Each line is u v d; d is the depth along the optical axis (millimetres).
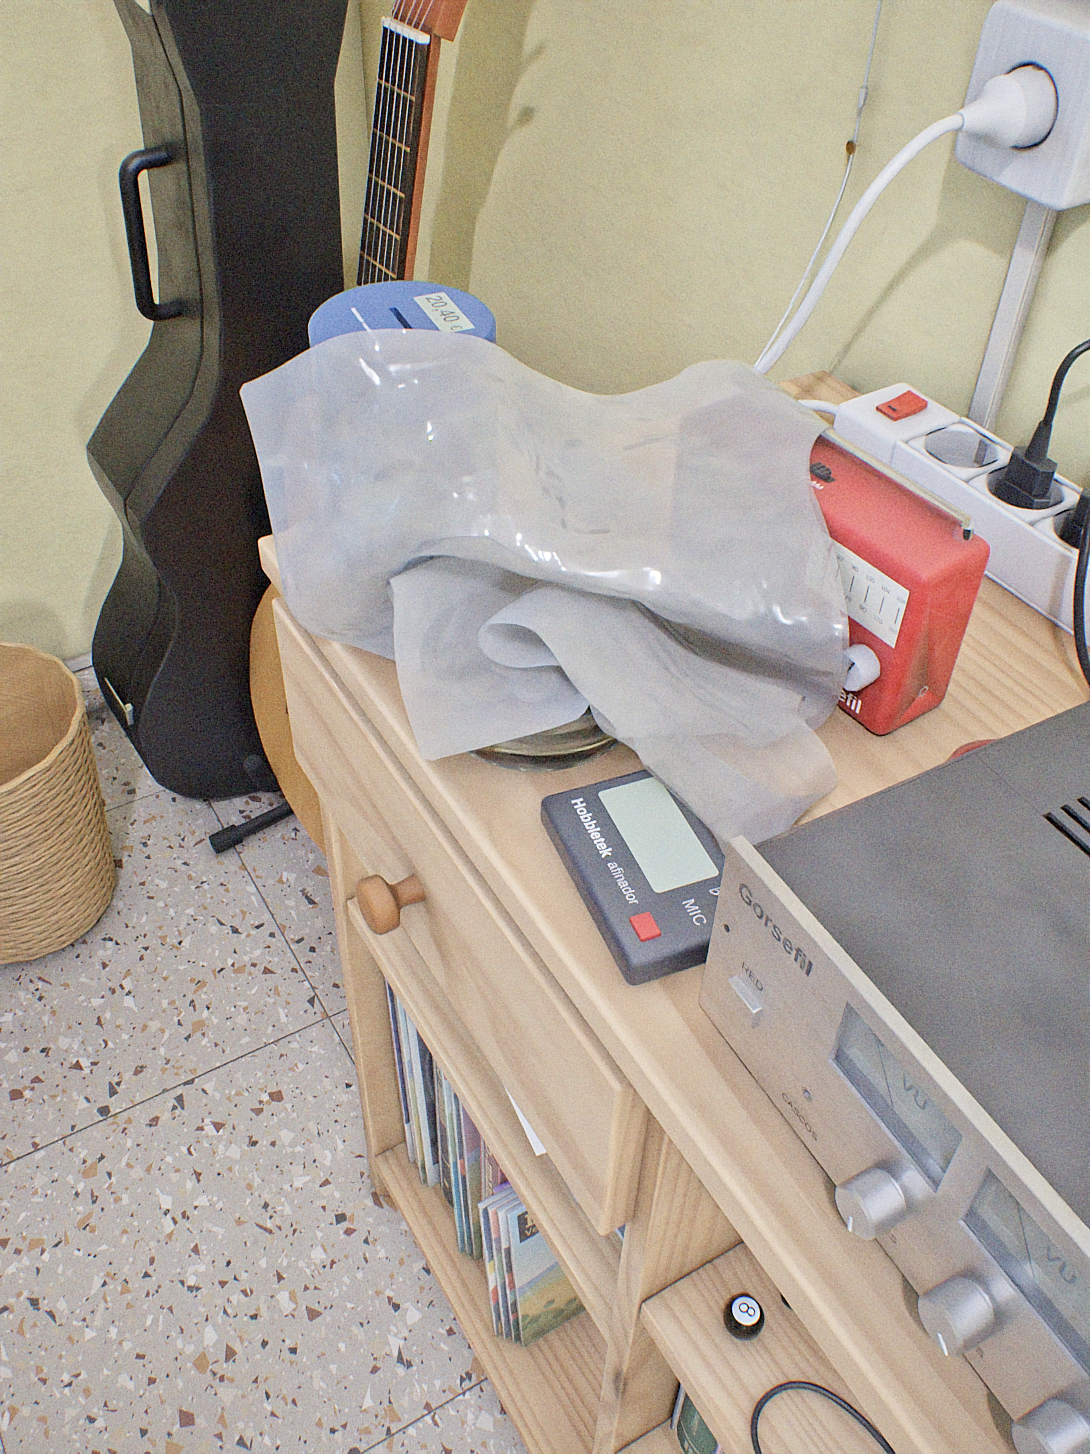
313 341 611
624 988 523
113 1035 1360
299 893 1499
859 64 792
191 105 1010
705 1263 669
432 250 1391
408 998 875
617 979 526
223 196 1056
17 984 1403
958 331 796
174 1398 1106
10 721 1444
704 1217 625
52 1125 1285
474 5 1151
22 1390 1108
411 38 920
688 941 519
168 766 1477
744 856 436
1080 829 451
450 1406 1106
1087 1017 396
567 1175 618
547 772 609
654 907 531
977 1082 379
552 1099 598
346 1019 1379
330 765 751
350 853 905
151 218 1371
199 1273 1183
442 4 907
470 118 1225
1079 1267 344
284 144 1056
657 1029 509
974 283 773
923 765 617
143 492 1230
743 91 889
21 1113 1294
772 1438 609
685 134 959
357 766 699
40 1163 1256
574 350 1204
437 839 616
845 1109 429
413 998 875
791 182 879
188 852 1541
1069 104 634
